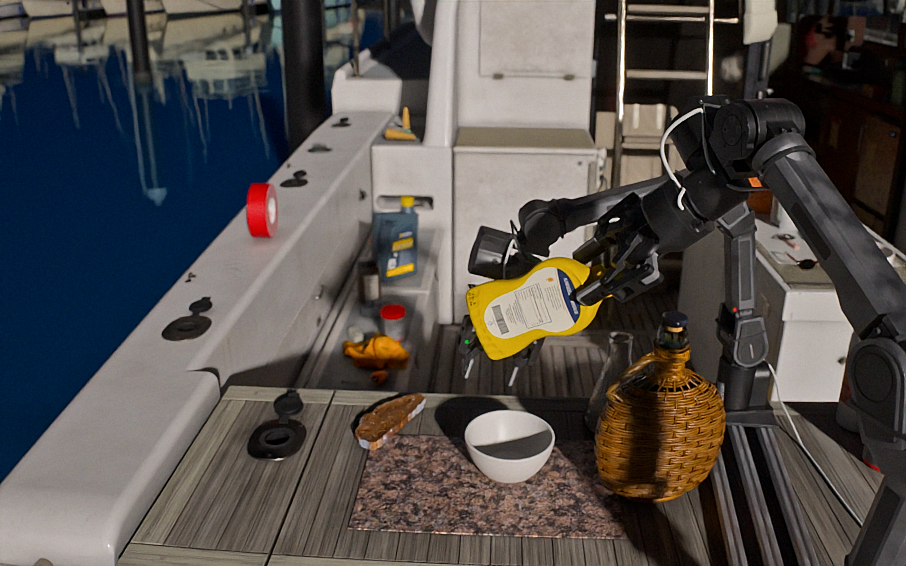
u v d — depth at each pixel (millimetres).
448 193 3407
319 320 2458
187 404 1316
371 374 2200
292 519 1097
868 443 612
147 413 1284
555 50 3633
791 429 1310
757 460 1227
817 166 706
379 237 2782
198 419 1333
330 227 2601
